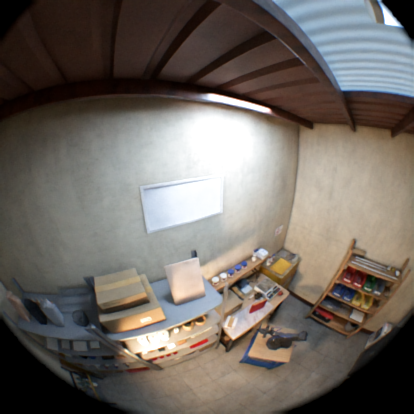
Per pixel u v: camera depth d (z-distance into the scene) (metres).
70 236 0.654
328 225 1.544
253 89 0.755
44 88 0.315
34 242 0.484
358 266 0.933
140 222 0.909
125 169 0.808
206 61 0.506
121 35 0.241
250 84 0.682
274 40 0.288
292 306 1.743
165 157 0.929
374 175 0.974
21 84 0.188
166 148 0.921
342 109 0.570
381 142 0.840
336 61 0.331
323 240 1.599
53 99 0.361
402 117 0.331
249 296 1.478
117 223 0.826
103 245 0.786
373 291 0.614
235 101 0.866
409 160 0.511
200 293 0.906
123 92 0.537
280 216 1.897
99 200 0.747
